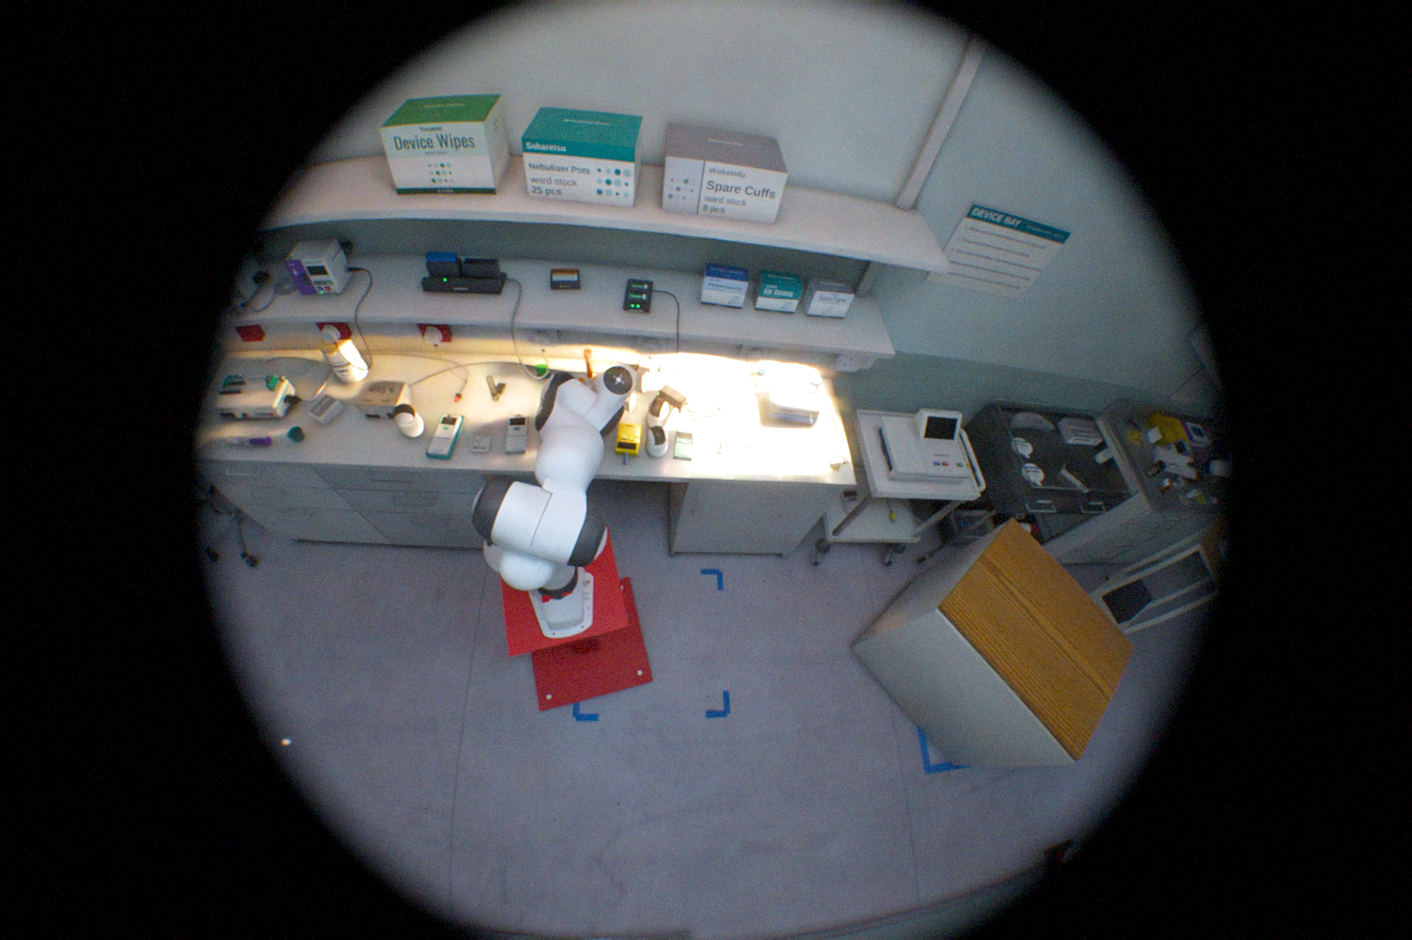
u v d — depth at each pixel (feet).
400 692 6.044
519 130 3.463
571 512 2.370
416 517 5.909
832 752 6.601
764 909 5.419
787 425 5.796
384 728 5.766
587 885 5.279
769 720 6.711
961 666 5.423
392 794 5.370
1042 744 4.872
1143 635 8.435
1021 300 5.236
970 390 6.750
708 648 7.109
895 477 6.004
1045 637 5.280
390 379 5.202
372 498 5.396
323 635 6.189
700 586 7.590
